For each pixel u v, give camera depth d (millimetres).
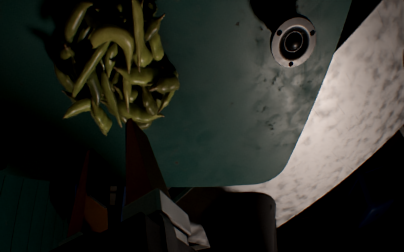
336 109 536
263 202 716
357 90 504
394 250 4203
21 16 194
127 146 151
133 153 145
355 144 635
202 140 327
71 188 1235
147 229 94
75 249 79
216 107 294
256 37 241
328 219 2541
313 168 679
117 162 341
